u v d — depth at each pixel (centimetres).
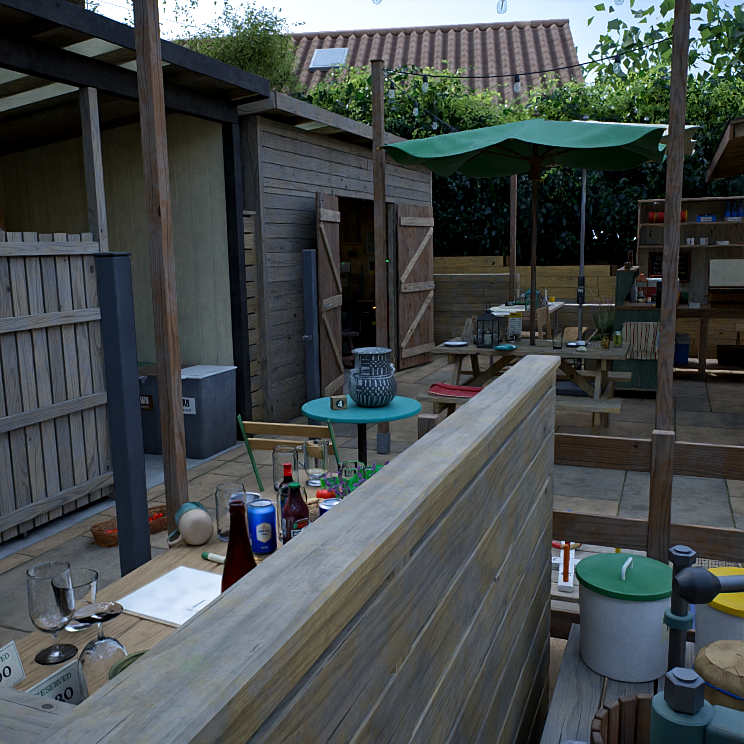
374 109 519.6
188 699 54.6
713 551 214.4
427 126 1292.0
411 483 102.9
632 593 182.0
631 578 190.6
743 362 819.8
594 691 184.2
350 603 79.7
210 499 465.1
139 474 293.8
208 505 454.5
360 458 382.3
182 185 586.3
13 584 351.7
